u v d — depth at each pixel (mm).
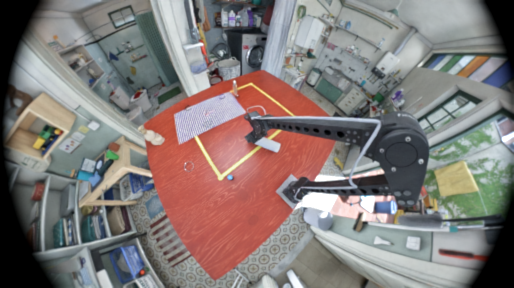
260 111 798
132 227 534
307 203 1229
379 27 872
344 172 1502
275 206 461
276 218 427
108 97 759
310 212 1034
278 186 521
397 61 917
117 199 618
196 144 577
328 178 1466
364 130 99
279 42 1232
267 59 1415
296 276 581
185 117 669
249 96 881
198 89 1033
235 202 447
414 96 644
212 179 489
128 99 1219
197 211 386
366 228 455
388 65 1118
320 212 900
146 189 862
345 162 1659
